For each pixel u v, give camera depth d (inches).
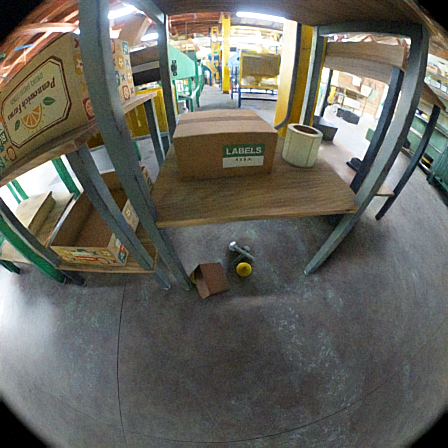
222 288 22.37
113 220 12.03
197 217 13.07
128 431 8.34
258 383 15.83
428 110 45.74
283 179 16.65
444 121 35.57
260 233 32.51
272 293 24.70
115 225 12.50
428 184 55.57
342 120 114.57
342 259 28.21
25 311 16.14
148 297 23.75
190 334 20.48
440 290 18.91
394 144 8.54
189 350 18.92
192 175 15.86
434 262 24.56
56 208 25.46
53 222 22.77
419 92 4.57
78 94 6.77
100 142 25.55
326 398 12.80
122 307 22.14
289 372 16.55
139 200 10.68
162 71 14.94
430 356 9.96
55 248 15.50
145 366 16.59
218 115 17.20
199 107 109.35
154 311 22.34
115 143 7.39
